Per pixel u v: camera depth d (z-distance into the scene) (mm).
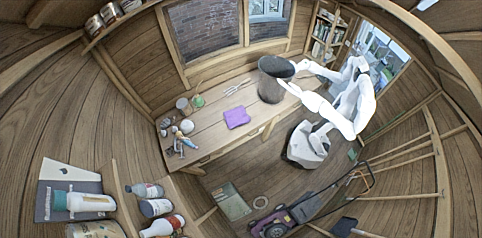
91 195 74
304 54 1530
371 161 929
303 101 642
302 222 882
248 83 1196
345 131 549
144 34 484
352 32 962
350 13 761
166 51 699
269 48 1223
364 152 1331
